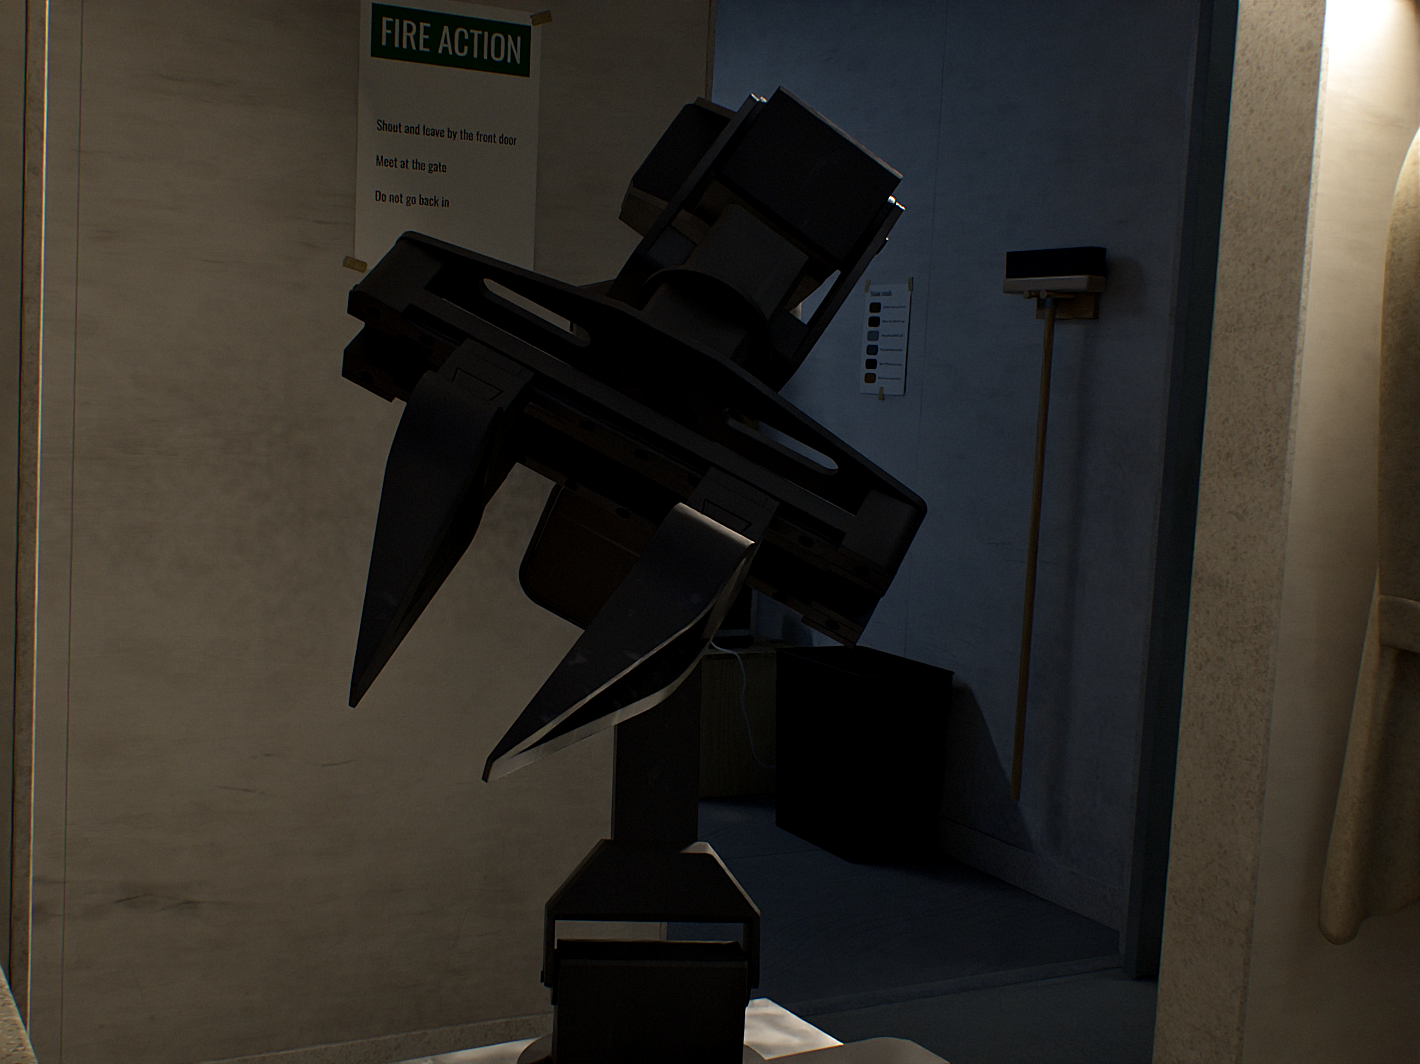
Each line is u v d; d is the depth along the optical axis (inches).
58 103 93.54
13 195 42.05
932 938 145.52
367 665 14.36
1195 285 132.25
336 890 106.11
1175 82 145.03
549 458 17.00
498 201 106.32
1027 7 161.99
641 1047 31.24
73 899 98.50
